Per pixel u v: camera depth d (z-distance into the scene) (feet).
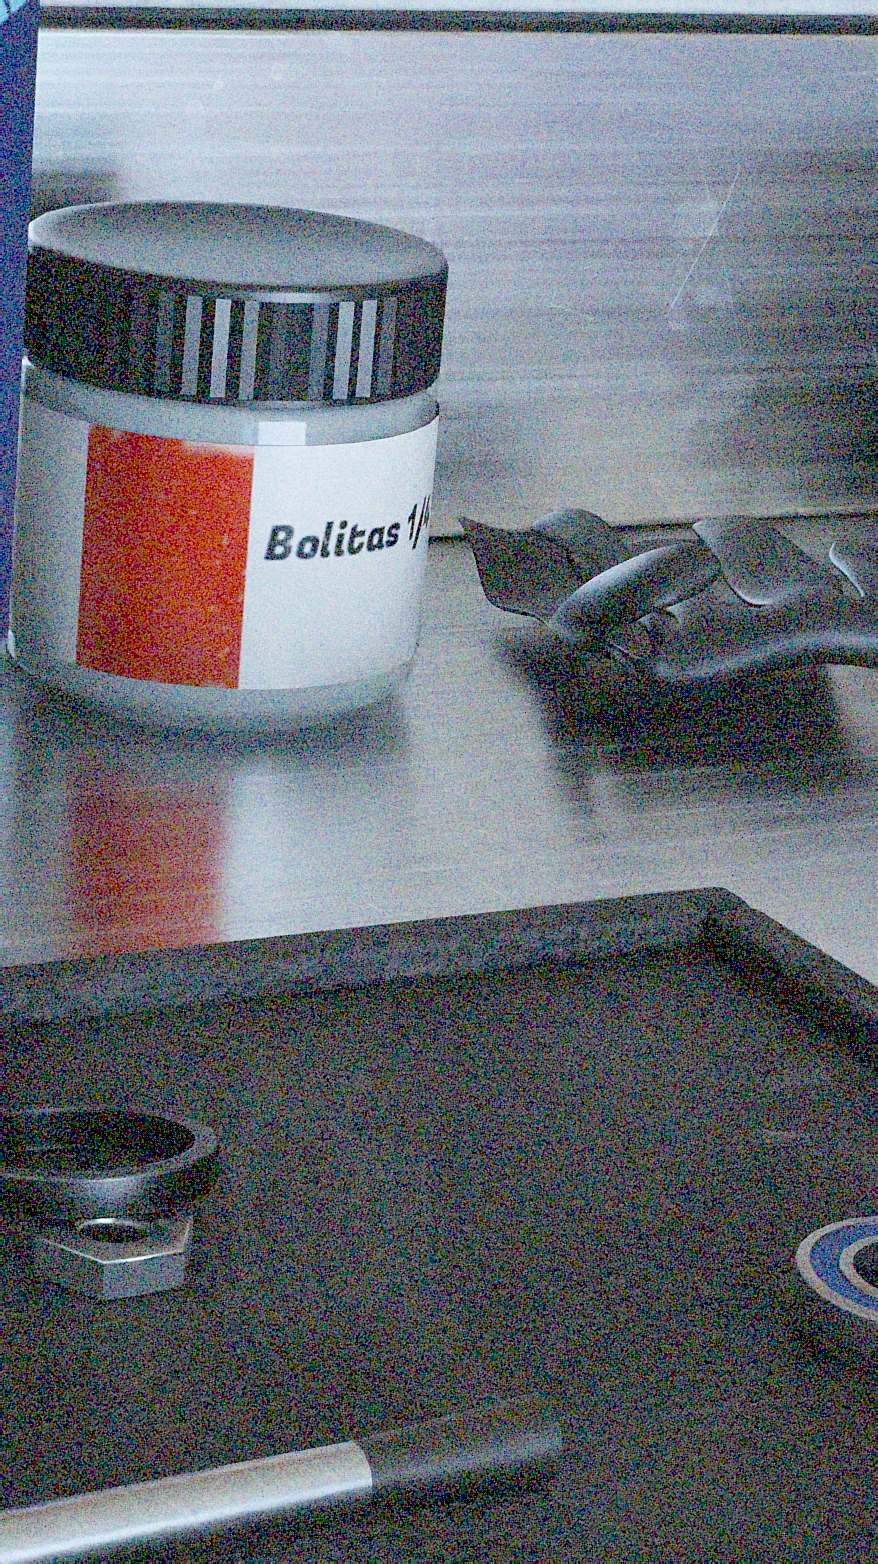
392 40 2.400
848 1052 1.749
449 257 2.467
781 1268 1.535
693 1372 1.446
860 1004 1.752
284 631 2.104
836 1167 1.630
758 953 1.813
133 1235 1.501
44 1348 1.422
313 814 2.018
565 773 2.113
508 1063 1.706
